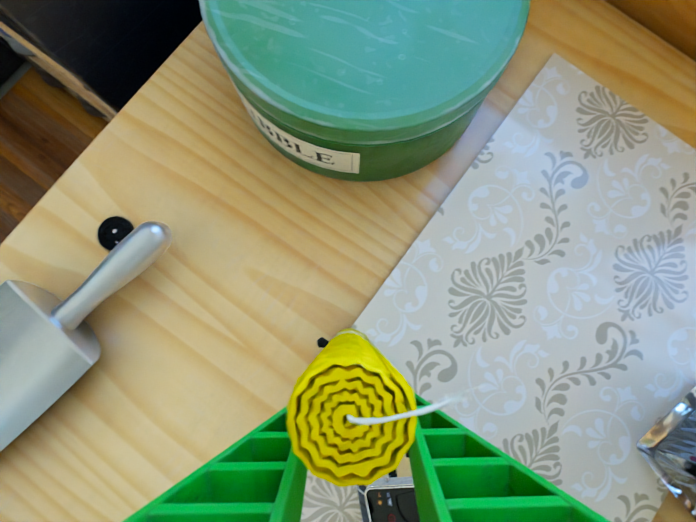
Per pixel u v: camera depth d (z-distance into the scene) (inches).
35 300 9.64
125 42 12.36
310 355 10.85
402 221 11.43
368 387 3.04
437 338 10.87
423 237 11.25
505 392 10.71
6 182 35.29
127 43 12.44
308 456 2.96
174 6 13.04
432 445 4.48
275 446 4.46
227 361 10.77
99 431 10.44
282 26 8.55
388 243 11.33
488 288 11.09
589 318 11.05
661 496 10.44
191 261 11.12
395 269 11.10
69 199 11.28
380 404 2.99
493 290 11.09
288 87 8.37
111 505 10.20
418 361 10.77
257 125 11.08
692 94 12.22
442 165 11.69
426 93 8.43
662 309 11.13
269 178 11.51
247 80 8.38
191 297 10.98
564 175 11.61
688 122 12.09
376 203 11.48
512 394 10.71
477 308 11.01
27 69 36.80
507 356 10.85
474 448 4.35
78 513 10.15
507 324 10.97
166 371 10.69
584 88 12.01
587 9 12.54
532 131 11.77
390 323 10.89
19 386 10.38
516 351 10.87
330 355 3.33
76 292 9.83
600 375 10.84
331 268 11.19
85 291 9.76
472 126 11.89
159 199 11.34
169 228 10.26
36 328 10.45
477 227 11.33
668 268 11.30
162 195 11.36
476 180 11.52
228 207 11.36
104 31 11.56
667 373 10.89
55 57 10.88
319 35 8.54
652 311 11.12
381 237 11.35
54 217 11.19
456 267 11.15
